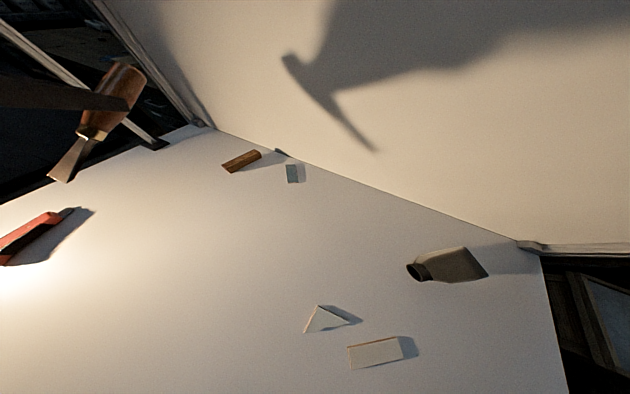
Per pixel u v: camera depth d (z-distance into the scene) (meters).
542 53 0.149
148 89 0.635
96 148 1.394
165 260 0.309
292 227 0.373
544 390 0.255
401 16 0.164
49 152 1.164
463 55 0.170
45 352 0.228
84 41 0.802
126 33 0.326
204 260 0.315
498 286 0.341
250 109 0.388
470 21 0.149
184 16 0.256
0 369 0.216
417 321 0.291
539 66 0.156
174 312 0.266
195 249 0.325
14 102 0.130
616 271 0.743
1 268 0.278
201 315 0.267
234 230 0.356
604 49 0.134
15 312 0.248
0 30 0.225
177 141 0.501
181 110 0.491
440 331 0.286
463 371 0.259
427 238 0.390
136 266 0.299
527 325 0.304
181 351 0.241
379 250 0.361
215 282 0.296
